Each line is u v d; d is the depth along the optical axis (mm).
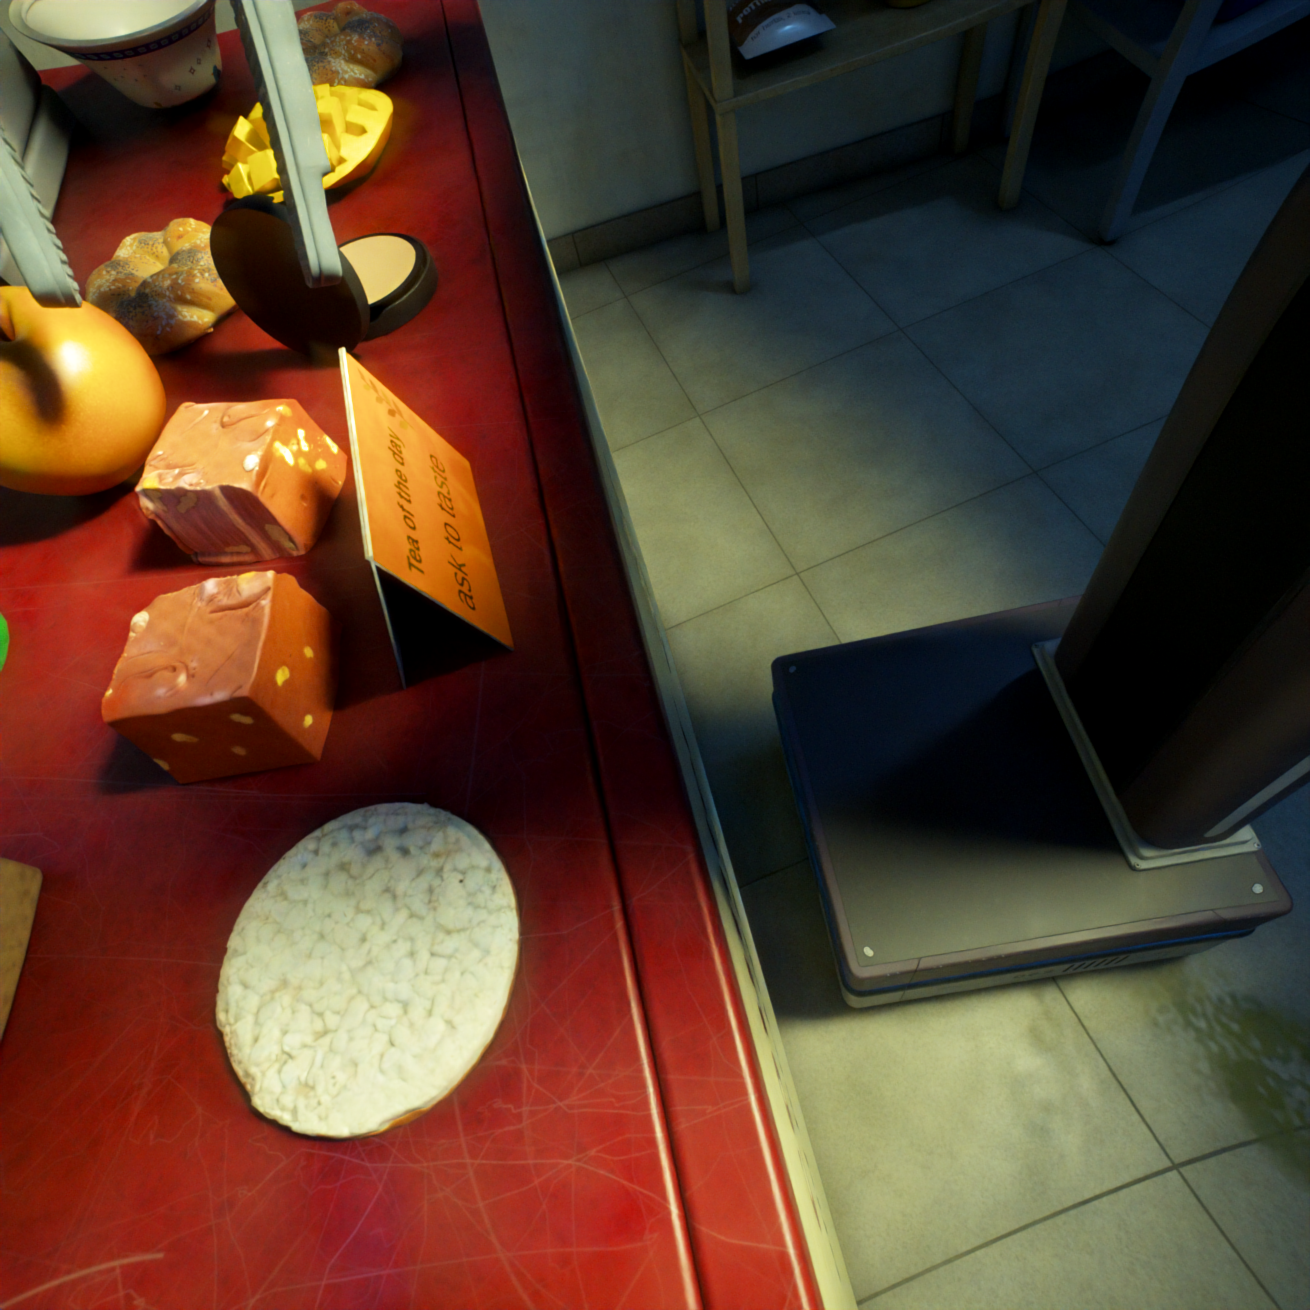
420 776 264
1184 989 970
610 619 282
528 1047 215
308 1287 198
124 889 264
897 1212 913
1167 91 1425
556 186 1813
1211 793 691
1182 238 1622
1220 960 979
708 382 1675
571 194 1834
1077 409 1451
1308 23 1852
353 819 250
